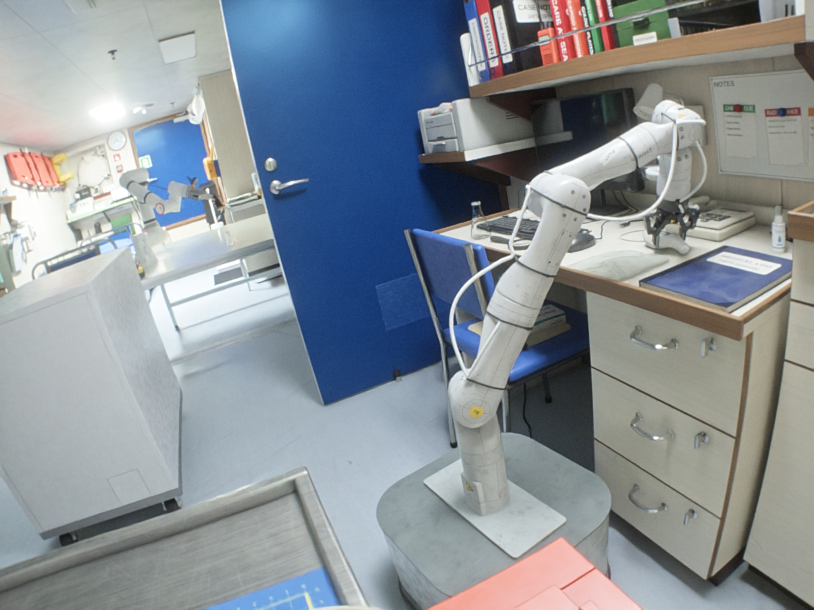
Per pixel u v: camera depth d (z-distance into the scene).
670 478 0.979
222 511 0.311
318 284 2.117
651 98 1.148
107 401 1.438
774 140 1.042
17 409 1.299
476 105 1.731
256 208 4.992
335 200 2.062
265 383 2.627
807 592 0.785
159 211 2.753
